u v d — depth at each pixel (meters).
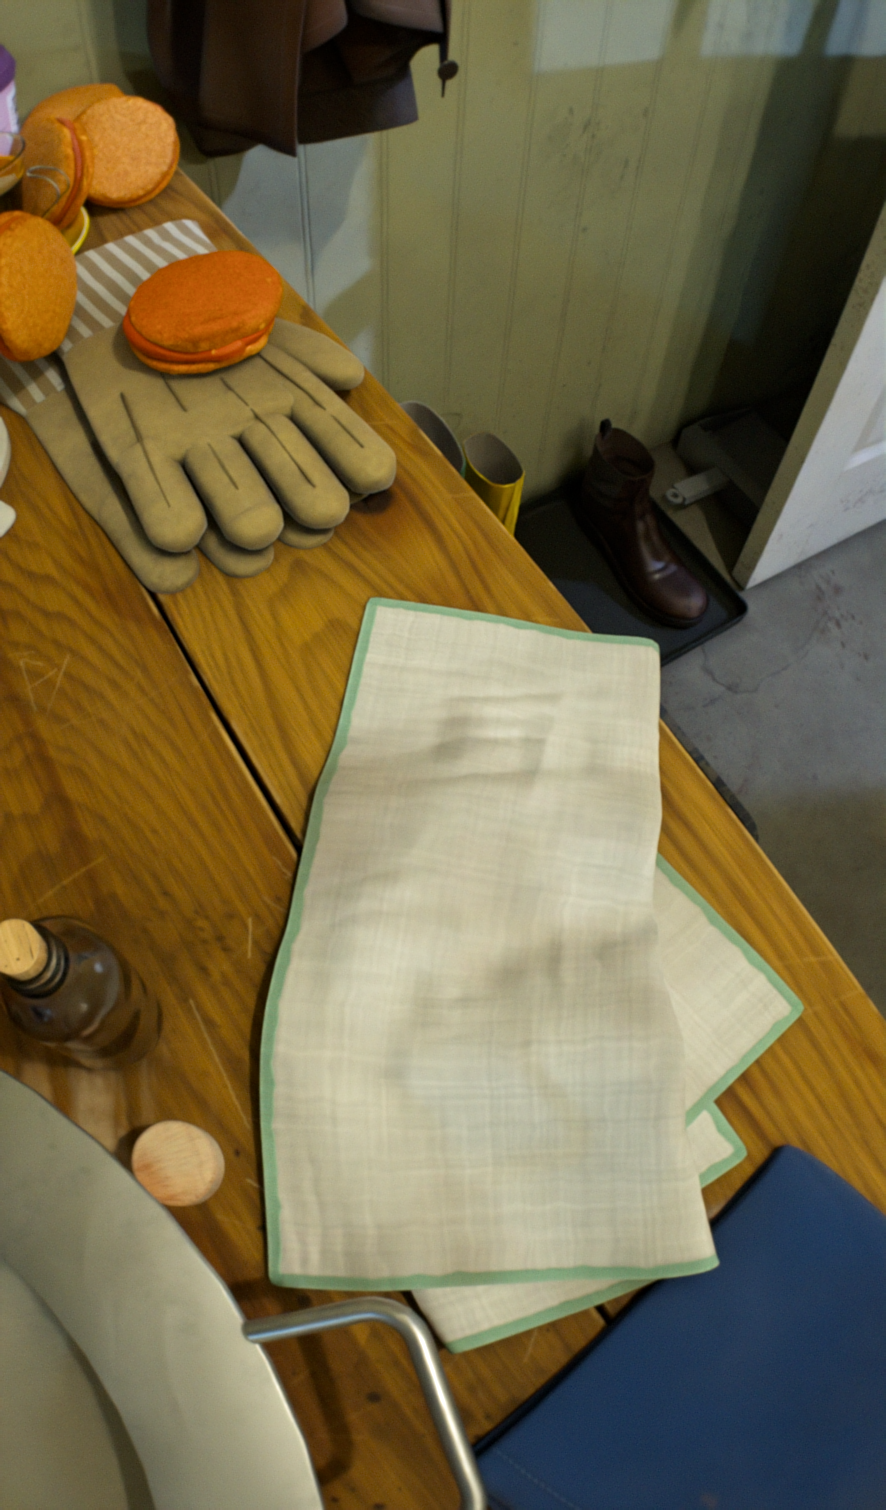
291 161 0.806
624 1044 0.295
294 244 0.894
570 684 0.393
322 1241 0.287
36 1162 0.238
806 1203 0.296
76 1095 0.315
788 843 1.287
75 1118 0.311
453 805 0.353
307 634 0.404
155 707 0.387
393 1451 0.260
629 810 0.351
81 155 0.487
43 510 0.433
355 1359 0.276
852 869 1.270
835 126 1.126
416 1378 0.273
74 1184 0.236
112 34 0.601
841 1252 0.286
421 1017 0.318
